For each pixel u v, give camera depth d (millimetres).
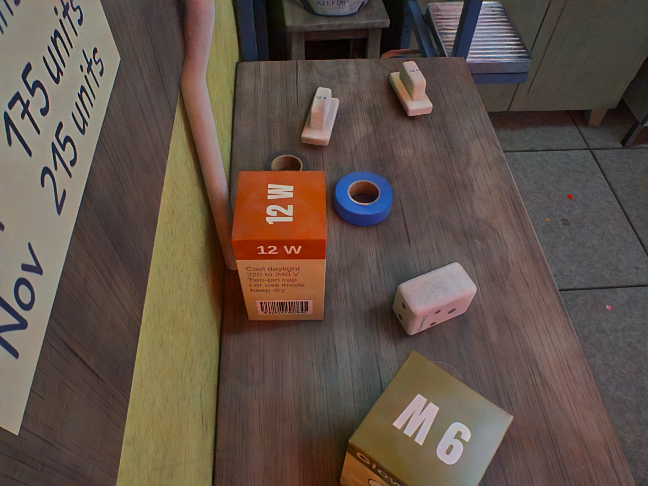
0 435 89
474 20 679
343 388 388
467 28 688
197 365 320
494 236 481
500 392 389
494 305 435
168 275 259
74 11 128
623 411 1187
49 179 111
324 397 384
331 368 398
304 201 348
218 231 406
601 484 351
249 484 346
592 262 1445
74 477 117
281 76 623
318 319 421
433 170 531
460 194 512
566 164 1684
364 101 597
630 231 1518
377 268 455
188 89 292
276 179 360
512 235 482
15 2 99
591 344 1290
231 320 421
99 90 143
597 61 1536
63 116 119
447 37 903
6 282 92
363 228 482
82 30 132
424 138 561
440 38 862
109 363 142
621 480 352
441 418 260
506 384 393
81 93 130
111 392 143
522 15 1393
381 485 274
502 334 419
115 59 157
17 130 98
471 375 397
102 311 139
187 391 289
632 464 1115
